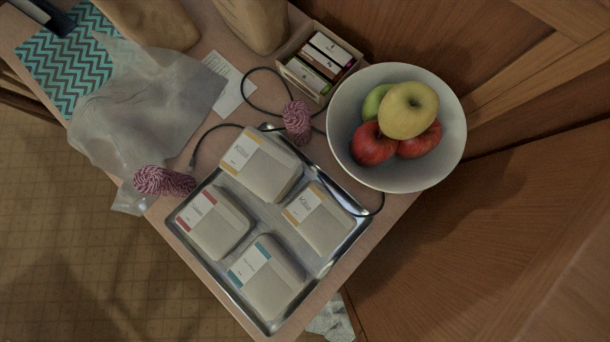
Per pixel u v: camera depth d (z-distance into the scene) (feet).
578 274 0.535
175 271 3.714
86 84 1.492
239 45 1.518
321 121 1.396
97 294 3.692
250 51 1.507
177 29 1.370
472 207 1.057
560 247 0.588
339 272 1.229
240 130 1.404
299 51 1.369
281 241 1.261
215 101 1.441
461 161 1.639
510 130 1.167
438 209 1.324
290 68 1.348
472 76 1.092
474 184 1.203
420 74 1.121
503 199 0.922
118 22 1.129
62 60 1.533
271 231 1.273
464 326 0.646
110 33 1.561
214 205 1.162
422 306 0.839
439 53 1.124
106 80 1.493
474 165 1.376
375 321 1.006
